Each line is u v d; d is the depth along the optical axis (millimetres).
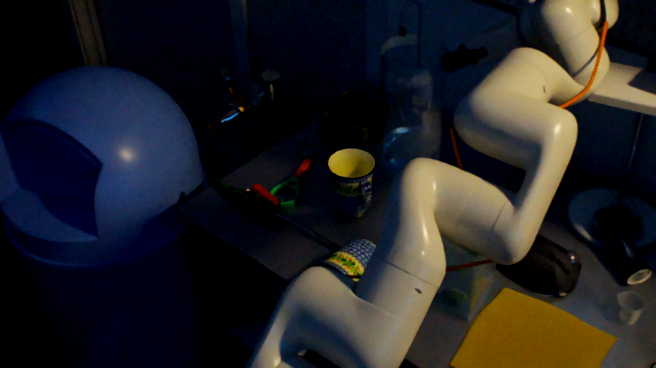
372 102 1718
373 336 825
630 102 1131
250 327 1786
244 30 2087
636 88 1153
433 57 1667
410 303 833
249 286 1787
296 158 1630
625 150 1448
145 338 1788
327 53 1915
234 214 1495
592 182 1529
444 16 1590
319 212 1490
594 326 1241
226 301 1741
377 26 1738
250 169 1607
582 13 1070
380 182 1555
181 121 1692
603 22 1106
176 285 1758
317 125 1725
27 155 1638
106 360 1815
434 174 905
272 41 2046
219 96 2516
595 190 1480
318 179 1571
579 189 1513
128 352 1800
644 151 1421
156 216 1620
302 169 1576
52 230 1601
